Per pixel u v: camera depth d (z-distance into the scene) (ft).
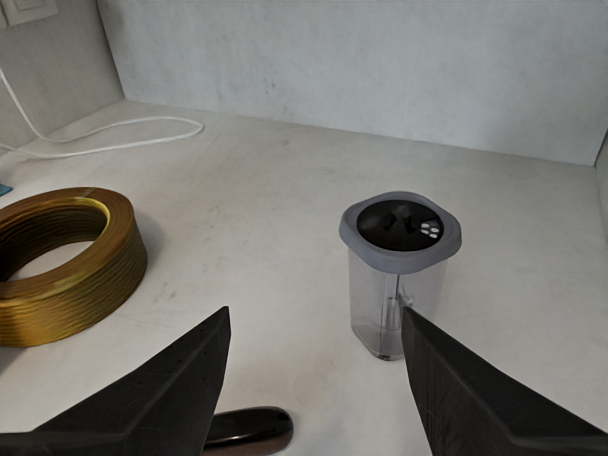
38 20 2.111
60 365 1.042
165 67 2.370
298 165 1.814
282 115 2.195
